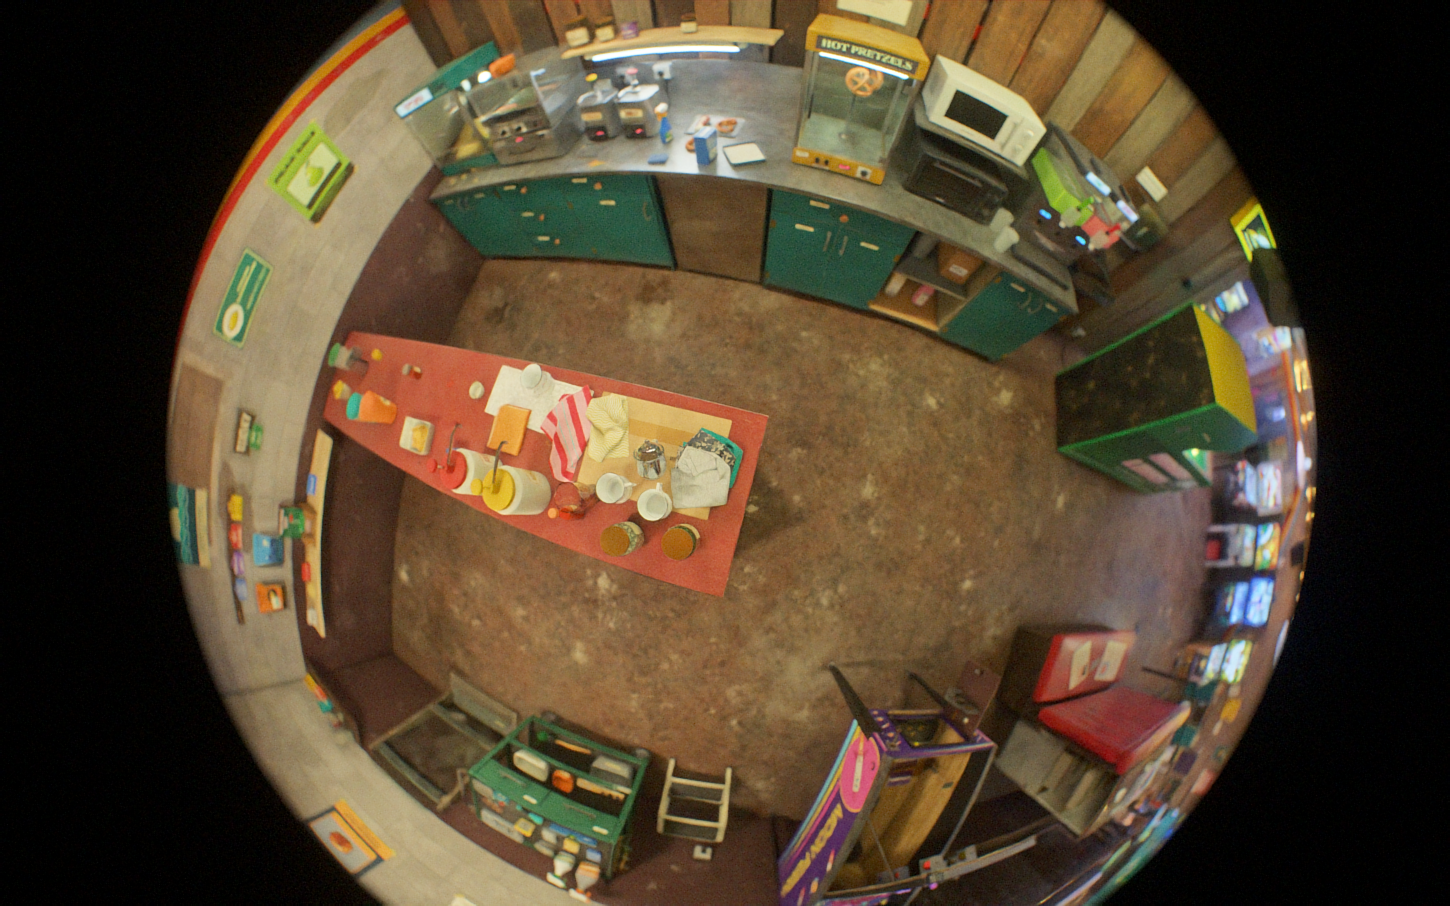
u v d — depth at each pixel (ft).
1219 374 1.727
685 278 7.034
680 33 2.601
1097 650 4.276
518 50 2.553
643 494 3.006
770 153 4.182
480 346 6.837
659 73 3.551
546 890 1.724
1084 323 6.081
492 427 3.392
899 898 1.902
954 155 3.283
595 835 2.712
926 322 6.534
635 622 5.962
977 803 4.921
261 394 1.768
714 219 5.256
